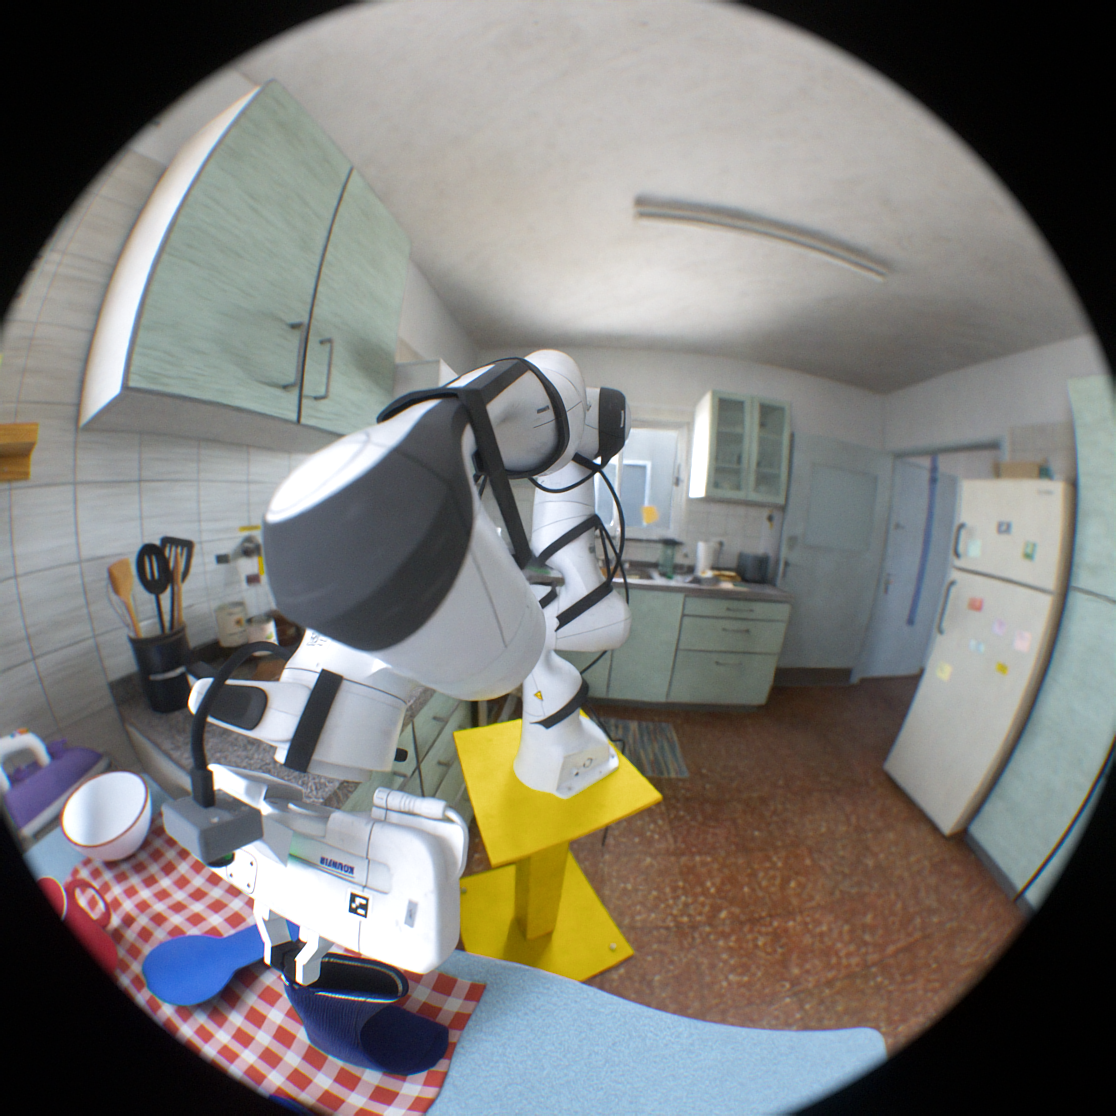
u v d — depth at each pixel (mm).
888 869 670
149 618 448
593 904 817
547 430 265
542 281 1411
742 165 554
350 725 156
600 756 596
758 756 1528
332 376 595
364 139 491
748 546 2244
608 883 905
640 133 527
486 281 1413
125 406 248
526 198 862
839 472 1939
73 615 270
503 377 196
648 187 756
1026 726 460
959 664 871
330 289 514
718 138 476
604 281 1376
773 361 1889
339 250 494
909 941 334
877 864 717
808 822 1042
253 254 314
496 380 187
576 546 502
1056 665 375
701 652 1855
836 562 2044
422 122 476
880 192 391
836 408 1941
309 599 93
